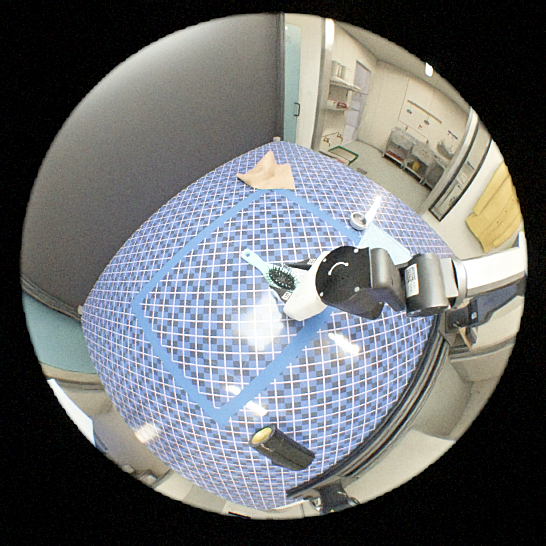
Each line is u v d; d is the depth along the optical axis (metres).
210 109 0.358
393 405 0.219
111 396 0.190
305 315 0.236
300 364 0.298
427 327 0.304
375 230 0.437
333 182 0.545
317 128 0.910
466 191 0.354
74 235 0.212
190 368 0.287
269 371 0.292
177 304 0.353
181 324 0.332
